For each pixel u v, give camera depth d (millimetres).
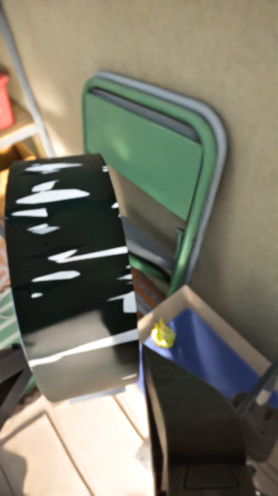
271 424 204
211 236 610
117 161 618
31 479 348
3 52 1107
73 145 1036
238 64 328
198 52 365
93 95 599
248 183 435
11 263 95
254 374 406
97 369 111
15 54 951
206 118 401
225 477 53
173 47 394
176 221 704
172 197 511
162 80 458
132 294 104
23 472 354
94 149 683
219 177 443
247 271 571
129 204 904
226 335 457
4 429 398
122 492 330
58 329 98
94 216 105
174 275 599
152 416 99
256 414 210
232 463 56
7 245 96
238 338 451
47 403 420
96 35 526
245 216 484
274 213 424
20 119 1218
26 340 96
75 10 527
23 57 941
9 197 105
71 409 408
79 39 584
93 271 100
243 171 429
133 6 402
